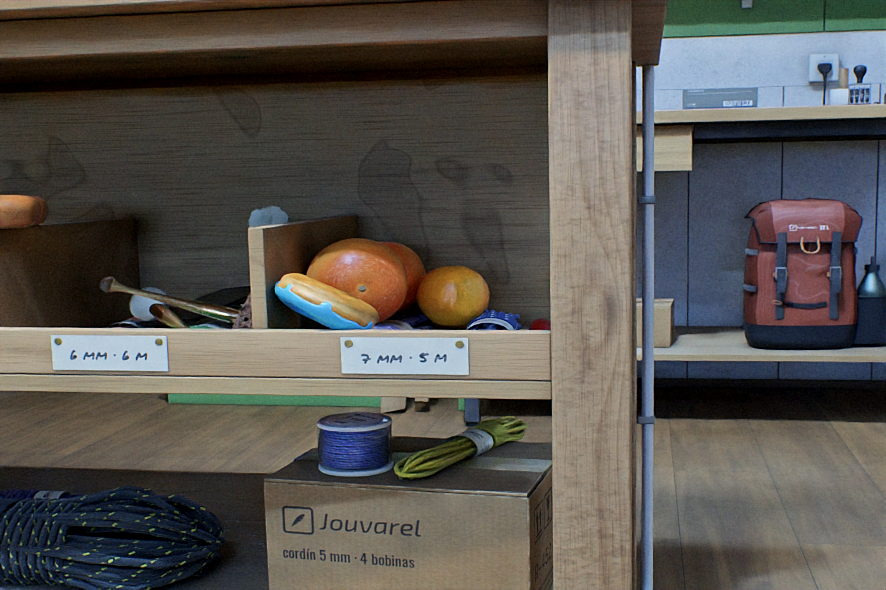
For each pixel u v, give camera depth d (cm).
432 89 128.2
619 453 94.0
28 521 122.4
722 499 211.8
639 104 315.2
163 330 100.4
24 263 111.6
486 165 128.4
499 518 103.3
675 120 256.1
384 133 129.8
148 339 100.6
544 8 91.3
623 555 95.2
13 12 95.1
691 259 318.9
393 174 130.3
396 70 152.9
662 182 317.2
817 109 250.7
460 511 104.2
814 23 303.5
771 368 319.5
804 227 264.6
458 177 129.1
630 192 90.9
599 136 90.6
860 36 302.9
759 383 319.5
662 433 266.7
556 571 96.4
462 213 129.6
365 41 94.1
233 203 134.1
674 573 173.0
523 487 104.4
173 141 134.2
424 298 116.2
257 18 95.4
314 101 130.7
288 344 98.6
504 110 127.2
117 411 304.0
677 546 185.6
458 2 92.4
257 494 157.6
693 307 320.7
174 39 96.8
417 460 106.9
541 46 127.6
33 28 98.8
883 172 306.9
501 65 148.7
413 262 118.8
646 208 153.6
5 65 136.8
